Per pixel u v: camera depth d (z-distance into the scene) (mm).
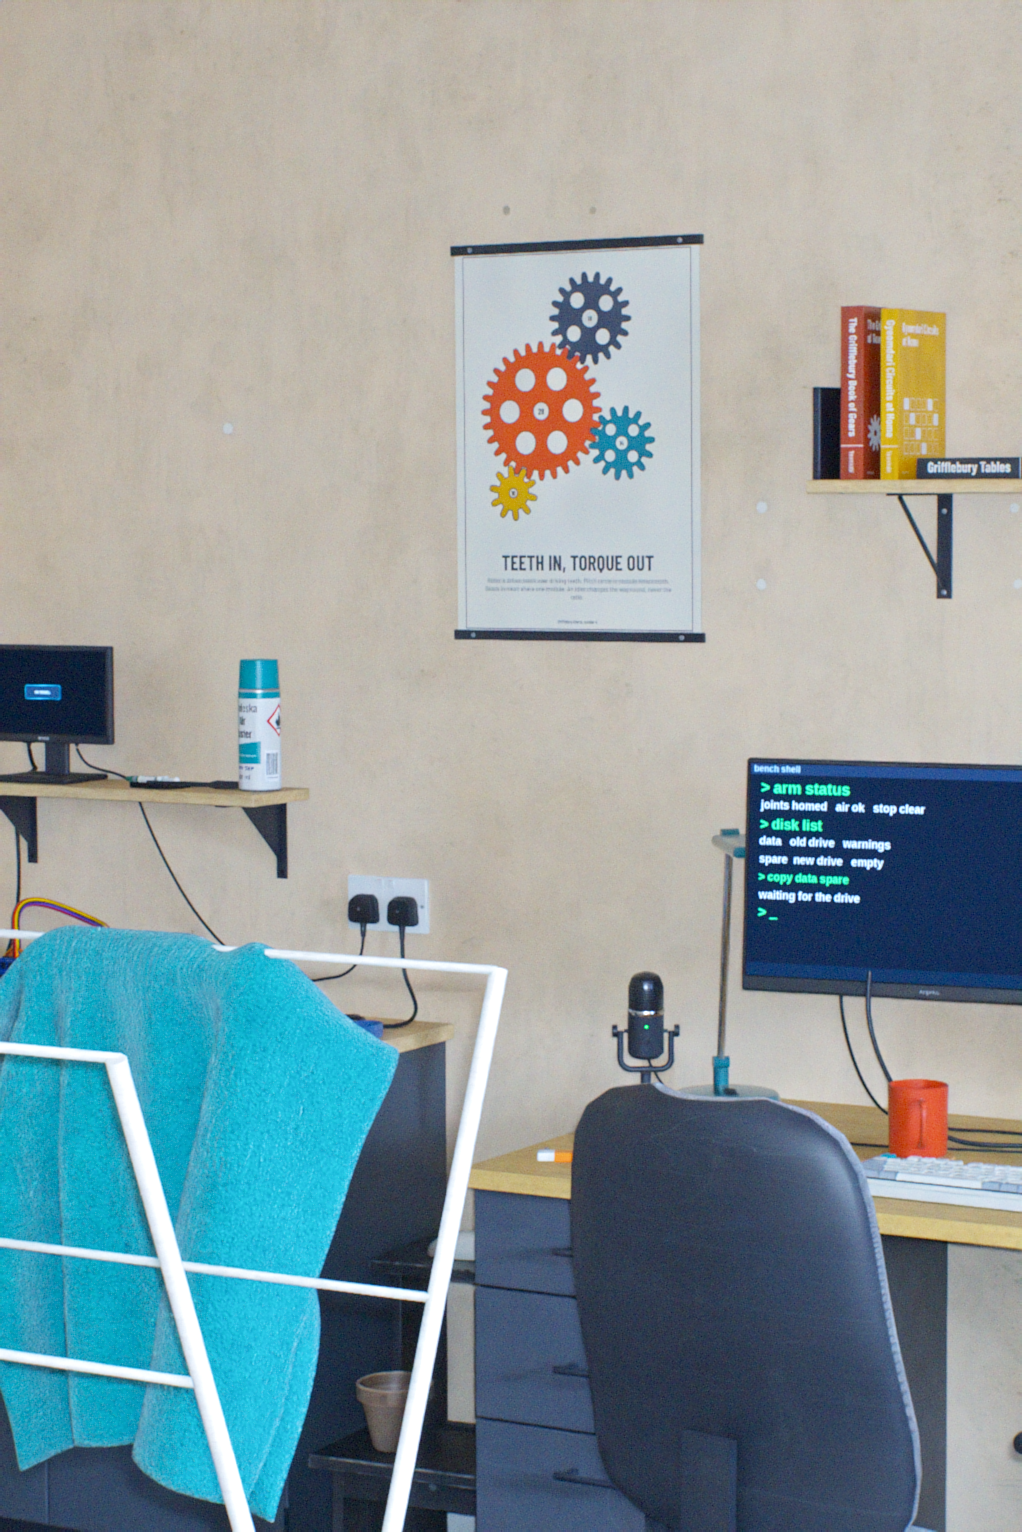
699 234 5246
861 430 4939
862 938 4863
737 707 5280
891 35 5080
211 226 5692
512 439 5436
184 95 5700
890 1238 4955
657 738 5351
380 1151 5409
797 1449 3690
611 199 5326
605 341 5343
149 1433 2806
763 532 5238
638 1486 3856
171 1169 2855
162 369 5760
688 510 5293
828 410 4994
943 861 4818
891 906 4847
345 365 5583
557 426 5395
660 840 5361
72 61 5806
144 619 5813
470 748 5518
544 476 5413
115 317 5800
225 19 5650
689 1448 3750
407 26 5483
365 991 5648
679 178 5266
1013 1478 5144
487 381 5451
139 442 5793
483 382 5455
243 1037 2794
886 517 5137
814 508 5194
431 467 5517
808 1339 3638
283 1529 5230
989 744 5082
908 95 5074
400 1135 5457
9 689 5818
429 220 5487
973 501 5068
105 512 5838
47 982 2897
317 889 5680
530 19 5373
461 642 5513
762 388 5222
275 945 5729
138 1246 2873
